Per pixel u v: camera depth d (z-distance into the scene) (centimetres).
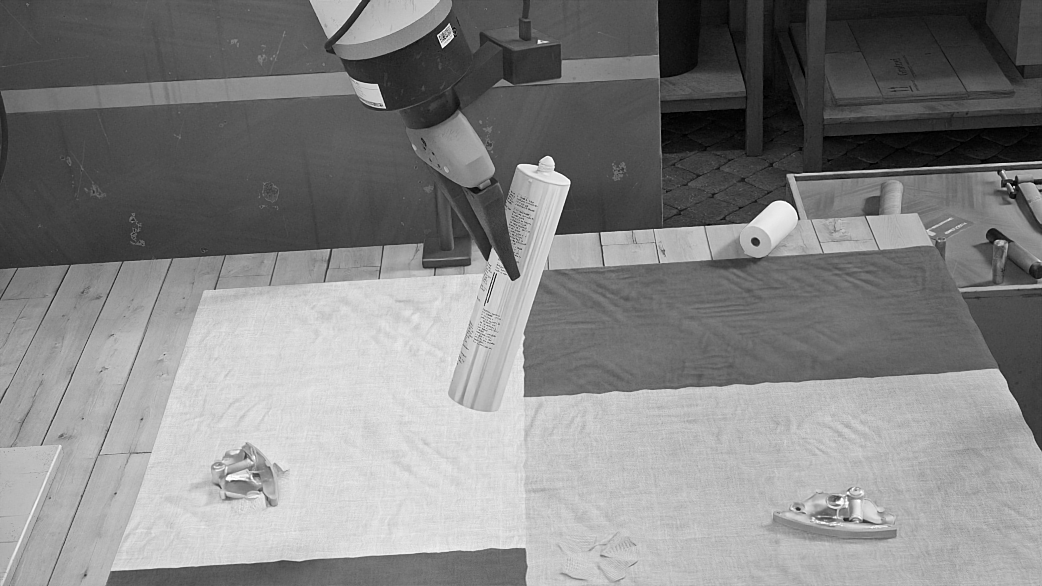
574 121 207.4
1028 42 397.7
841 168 407.1
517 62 135.5
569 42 202.3
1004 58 416.0
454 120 134.9
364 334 187.5
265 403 175.7
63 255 217.7
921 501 153.2
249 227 215.3
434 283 197.3
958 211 255.4
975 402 167.1
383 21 127.0
